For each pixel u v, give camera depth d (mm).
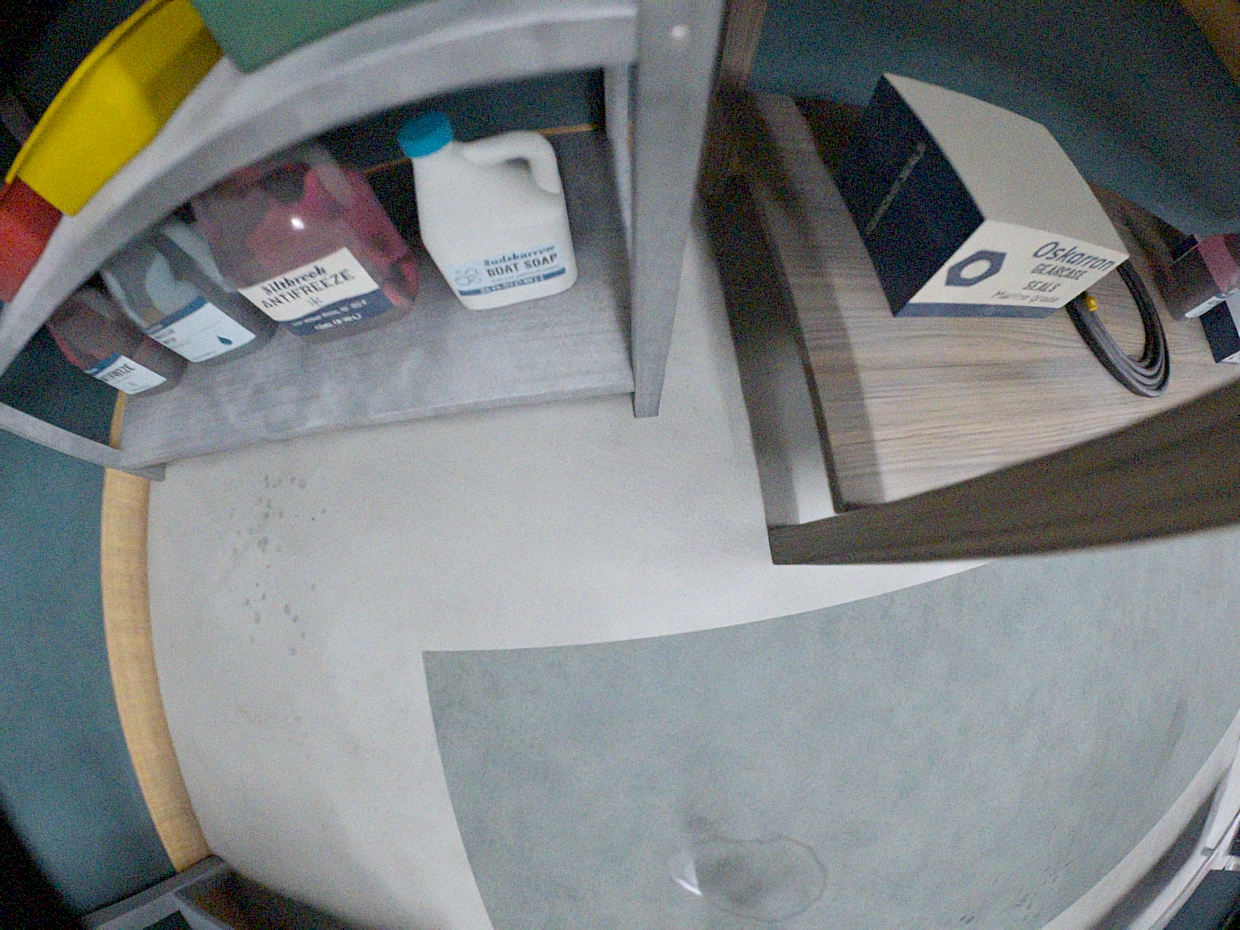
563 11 112
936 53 428
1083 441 123
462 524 555
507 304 497
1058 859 405
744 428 601
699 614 540
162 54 74
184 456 454
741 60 439
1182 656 510
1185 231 646
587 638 527
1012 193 263
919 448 372
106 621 350
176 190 115
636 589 545
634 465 583
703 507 573
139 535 484
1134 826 392
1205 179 408
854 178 406
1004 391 392
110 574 388
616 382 481
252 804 407
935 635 538
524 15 111
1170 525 81
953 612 546
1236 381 52
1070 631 537
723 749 496
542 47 125
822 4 382
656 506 571
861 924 407
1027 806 454
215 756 420
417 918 387
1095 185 540
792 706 512
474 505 561
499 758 481
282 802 420
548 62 133
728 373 619
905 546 260
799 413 609
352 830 425
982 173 265
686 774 486
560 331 494
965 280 335
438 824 446
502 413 593
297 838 403
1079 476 125
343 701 482
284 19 93
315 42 117
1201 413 67
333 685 487
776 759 493
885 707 512
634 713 506
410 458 572
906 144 307
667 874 443
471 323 494
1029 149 289
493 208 356
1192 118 274
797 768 490
